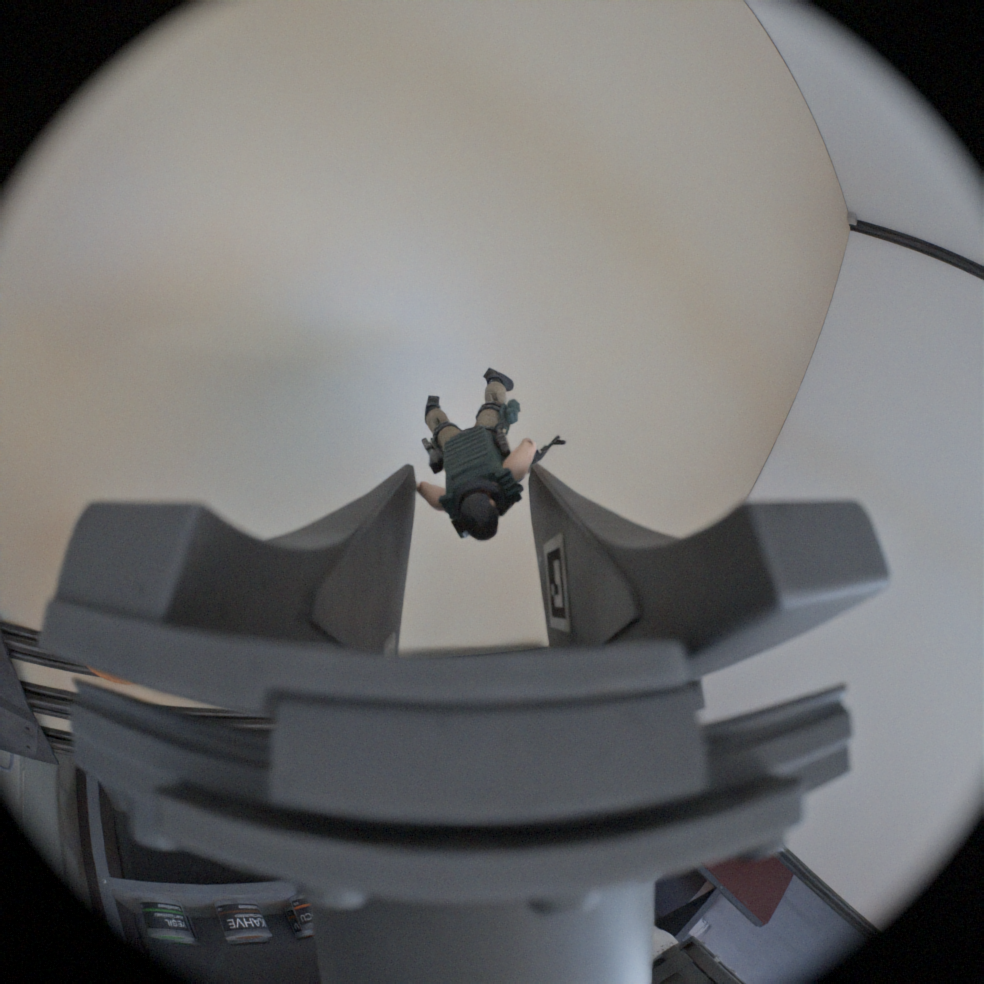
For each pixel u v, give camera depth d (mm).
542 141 217
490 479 129
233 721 293
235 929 439
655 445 433
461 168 206
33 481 145
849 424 523
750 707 574
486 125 195
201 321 177
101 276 130
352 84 146
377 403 259
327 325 218
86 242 114
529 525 387
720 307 388
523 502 369
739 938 939
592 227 270
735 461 564
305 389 230
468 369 281
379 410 262
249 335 197
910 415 435
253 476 236
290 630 50
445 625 395
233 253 169
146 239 136
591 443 379
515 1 141
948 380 374
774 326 467
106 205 111
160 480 201
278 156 153
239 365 201
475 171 211
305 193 172
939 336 381
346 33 122
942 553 372
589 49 183
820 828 395
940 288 365
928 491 404
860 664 447
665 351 373
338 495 274
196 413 199
